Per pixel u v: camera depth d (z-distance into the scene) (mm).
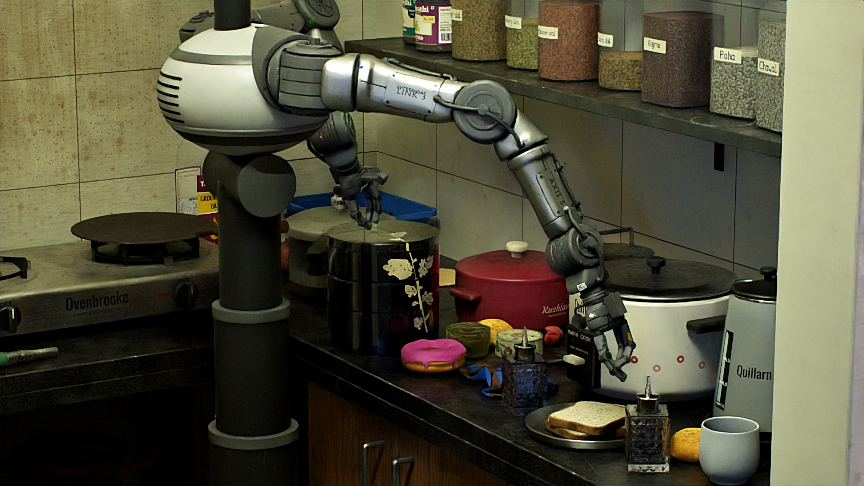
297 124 3066
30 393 3407
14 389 3392
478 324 3509
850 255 2340
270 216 3125
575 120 3754
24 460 3736
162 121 4117
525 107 3884
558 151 3809
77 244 3858
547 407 3163
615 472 2928
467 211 4095
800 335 2427
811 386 2420
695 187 3484
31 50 3957
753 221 3368
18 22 3935
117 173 4089
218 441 3212
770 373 2982
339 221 3823
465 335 3467
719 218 3440
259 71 3007
